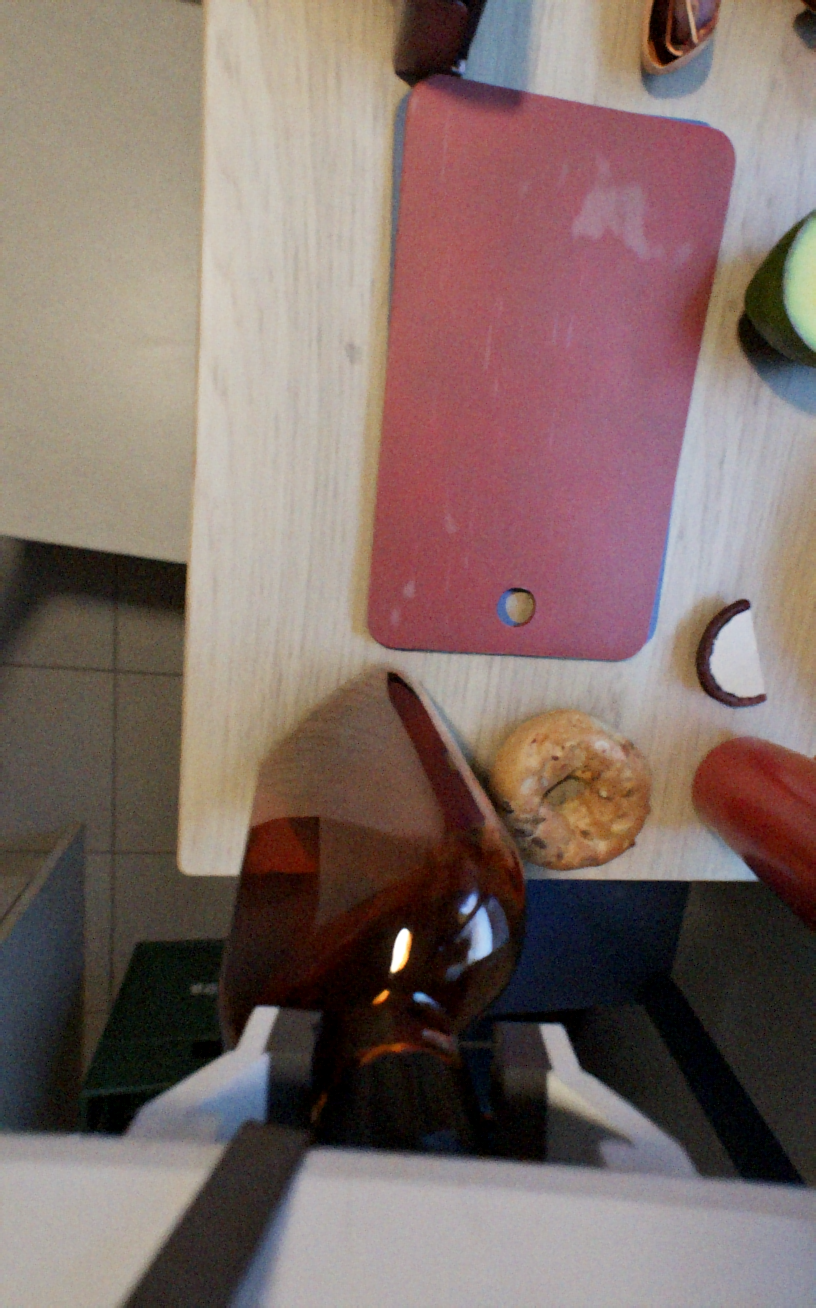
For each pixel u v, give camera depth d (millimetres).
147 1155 84
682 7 238
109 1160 83
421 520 284
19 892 882
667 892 716
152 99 475
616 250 269
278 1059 118
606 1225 77
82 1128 872
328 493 283
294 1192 79
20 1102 897
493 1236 75
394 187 255
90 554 972
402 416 272
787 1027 744
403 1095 111
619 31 257
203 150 247
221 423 270
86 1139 87
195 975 1070
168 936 1144
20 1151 84
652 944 731
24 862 1050
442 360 269
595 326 275
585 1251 74
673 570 316
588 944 718
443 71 245
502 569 295
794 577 327
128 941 1135
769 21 264
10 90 462
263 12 239
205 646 292
